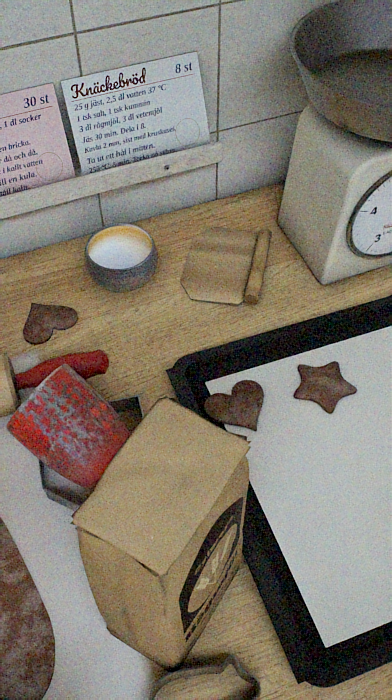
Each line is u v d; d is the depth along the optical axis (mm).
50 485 652
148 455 429
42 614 577
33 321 770
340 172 703
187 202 887
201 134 770
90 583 468
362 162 680
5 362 668
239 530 521
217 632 570
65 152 729
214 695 540
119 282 775
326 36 724
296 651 542
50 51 670
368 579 590
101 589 459
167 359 741
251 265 811
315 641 561
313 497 638
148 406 705
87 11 654
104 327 769
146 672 551
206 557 448
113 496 414
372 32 740
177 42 714
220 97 786
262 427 684
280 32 751
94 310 784
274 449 669
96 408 613
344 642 561
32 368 687
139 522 404
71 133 748
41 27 649
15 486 652
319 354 738
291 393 708
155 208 874
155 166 757
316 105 672
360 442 672
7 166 715
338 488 643
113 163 751
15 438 684
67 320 771
